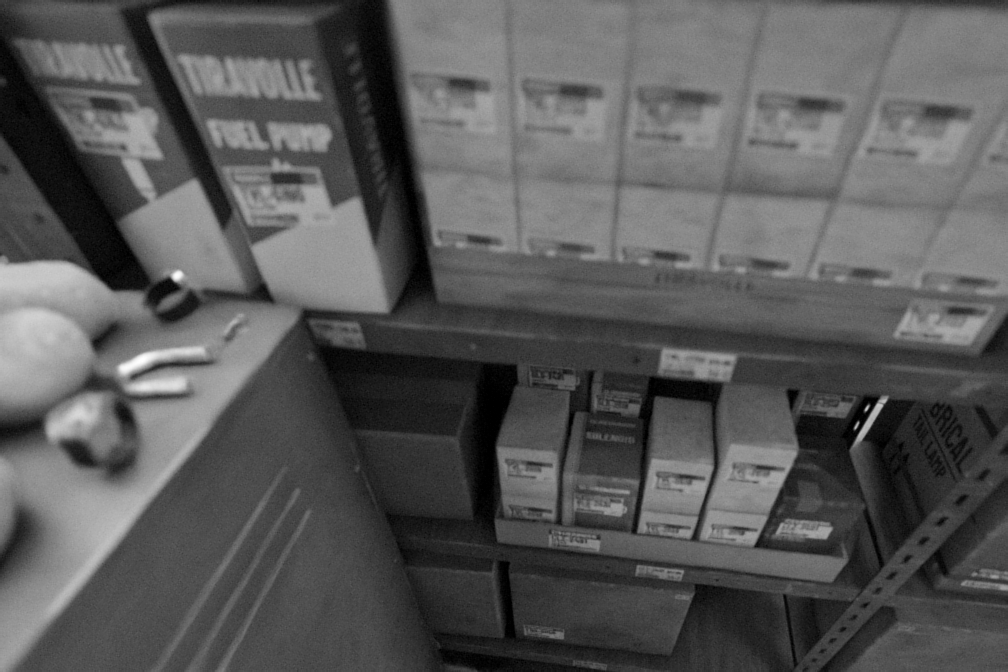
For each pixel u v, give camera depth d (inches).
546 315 19.69
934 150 14.32
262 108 14.89
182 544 14.15
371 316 19.50
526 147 15.83
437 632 40.66
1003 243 15.76
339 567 22.97
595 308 19.28
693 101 14.35
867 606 28.89
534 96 14.83
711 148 15.12
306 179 16.21
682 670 39.10
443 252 18.59
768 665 39.43
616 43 13.72
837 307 17.84
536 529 28.20
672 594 33.07
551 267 18.37
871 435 35.06
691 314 18.86
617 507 26.55
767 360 18.33
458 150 16.19
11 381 12.99
